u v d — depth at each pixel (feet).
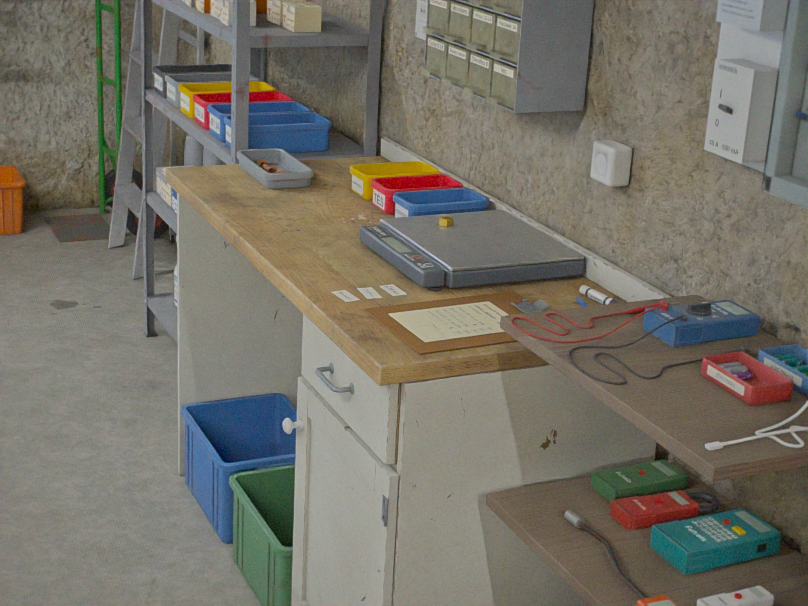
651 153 8.334
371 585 8.083
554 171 9.413
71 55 19.066
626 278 8.584
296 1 11.992
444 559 8.021
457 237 9.194
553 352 7.003
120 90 17.905
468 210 9.960
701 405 6.457
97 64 18.801
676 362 6.961
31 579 10.379
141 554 10.806
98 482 11.904
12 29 18.613
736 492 7.920
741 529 7.286
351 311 8.186
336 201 10.473
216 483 10.970
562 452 8.126
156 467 12.229
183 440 11.997
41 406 13.321
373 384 7.766
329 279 8.723
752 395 6.460
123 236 18.124
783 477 7.493
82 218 19.274
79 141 19.467
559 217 9.417
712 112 7.363
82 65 19.184
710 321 7.226
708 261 7.963
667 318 7.233
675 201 8.193
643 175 8.427
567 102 8.895
